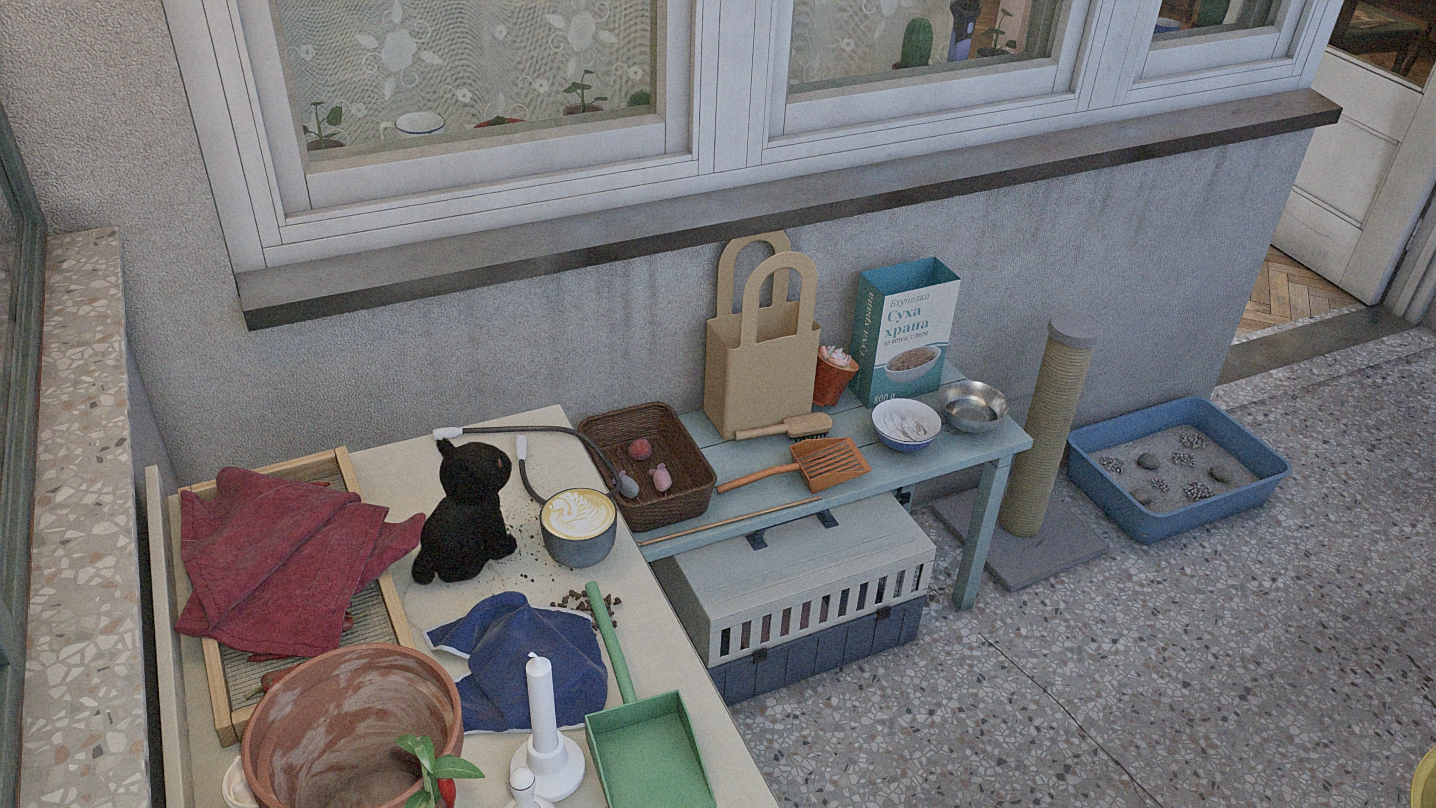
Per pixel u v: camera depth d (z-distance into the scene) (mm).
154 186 1414
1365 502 2582
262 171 1508
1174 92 2170
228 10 1377
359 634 1142
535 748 989
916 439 1979
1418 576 2394
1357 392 2935
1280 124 2217
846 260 1992
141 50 1319
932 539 2425
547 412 1449
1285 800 1938
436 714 946
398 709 973
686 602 1978
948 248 2085
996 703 2080
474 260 1642
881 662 2147
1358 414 2857
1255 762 1998
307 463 1307
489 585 1203
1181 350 2607
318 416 1712
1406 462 2707
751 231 1806
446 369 1763
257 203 1530
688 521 1796
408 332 1694
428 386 1767
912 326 1977
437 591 1193
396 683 959
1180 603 2302
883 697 2080
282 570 1155
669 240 1747
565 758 1006
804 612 2165
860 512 2097
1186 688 2126
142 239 1446
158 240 1455
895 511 2103
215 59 1401
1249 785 1959
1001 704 2078
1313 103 2275
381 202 1612
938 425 1955
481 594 1192
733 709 2045
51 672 848
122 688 839
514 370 1820
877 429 1926
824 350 2011
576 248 1686
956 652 2174
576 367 1871
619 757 1034
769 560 1987
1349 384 2963
